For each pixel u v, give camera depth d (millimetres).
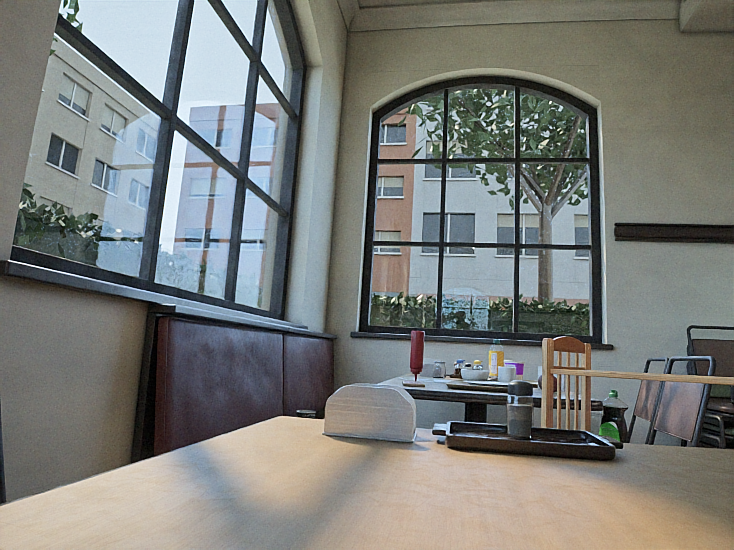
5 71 851
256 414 1801
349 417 631
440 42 3302
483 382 1850
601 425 1810
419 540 286
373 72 3353
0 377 867
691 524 331
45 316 968
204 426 1432
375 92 3325
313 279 2822
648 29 3062
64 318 1018
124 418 1219
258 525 295
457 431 694
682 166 2888
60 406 1011
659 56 3021
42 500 304
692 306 2752
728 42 2956
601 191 3004
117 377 1191
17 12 866
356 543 276
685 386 1692
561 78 3111
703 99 2929
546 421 1136
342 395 637
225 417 1568
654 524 330
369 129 3310
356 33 3428
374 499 364
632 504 379
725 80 2923
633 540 298
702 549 284
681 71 2981
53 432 992
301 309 2643
